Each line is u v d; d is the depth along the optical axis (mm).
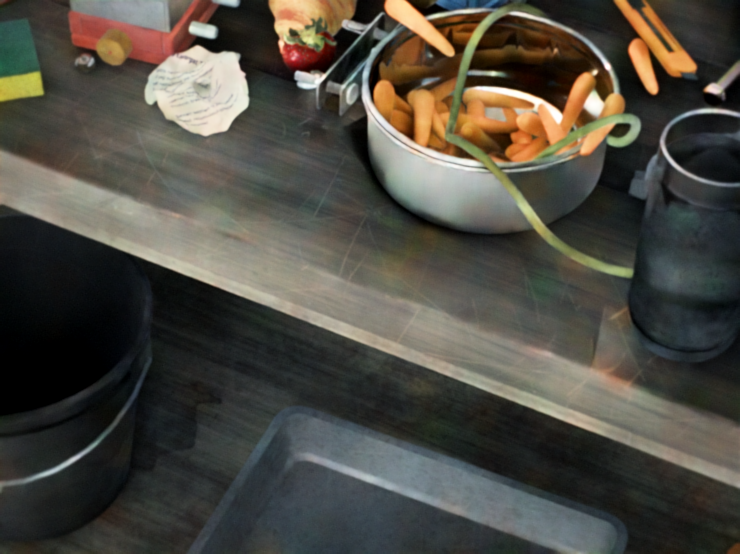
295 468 1800
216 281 1091
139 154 1053
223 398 1874
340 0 1141
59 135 1065
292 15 1123
